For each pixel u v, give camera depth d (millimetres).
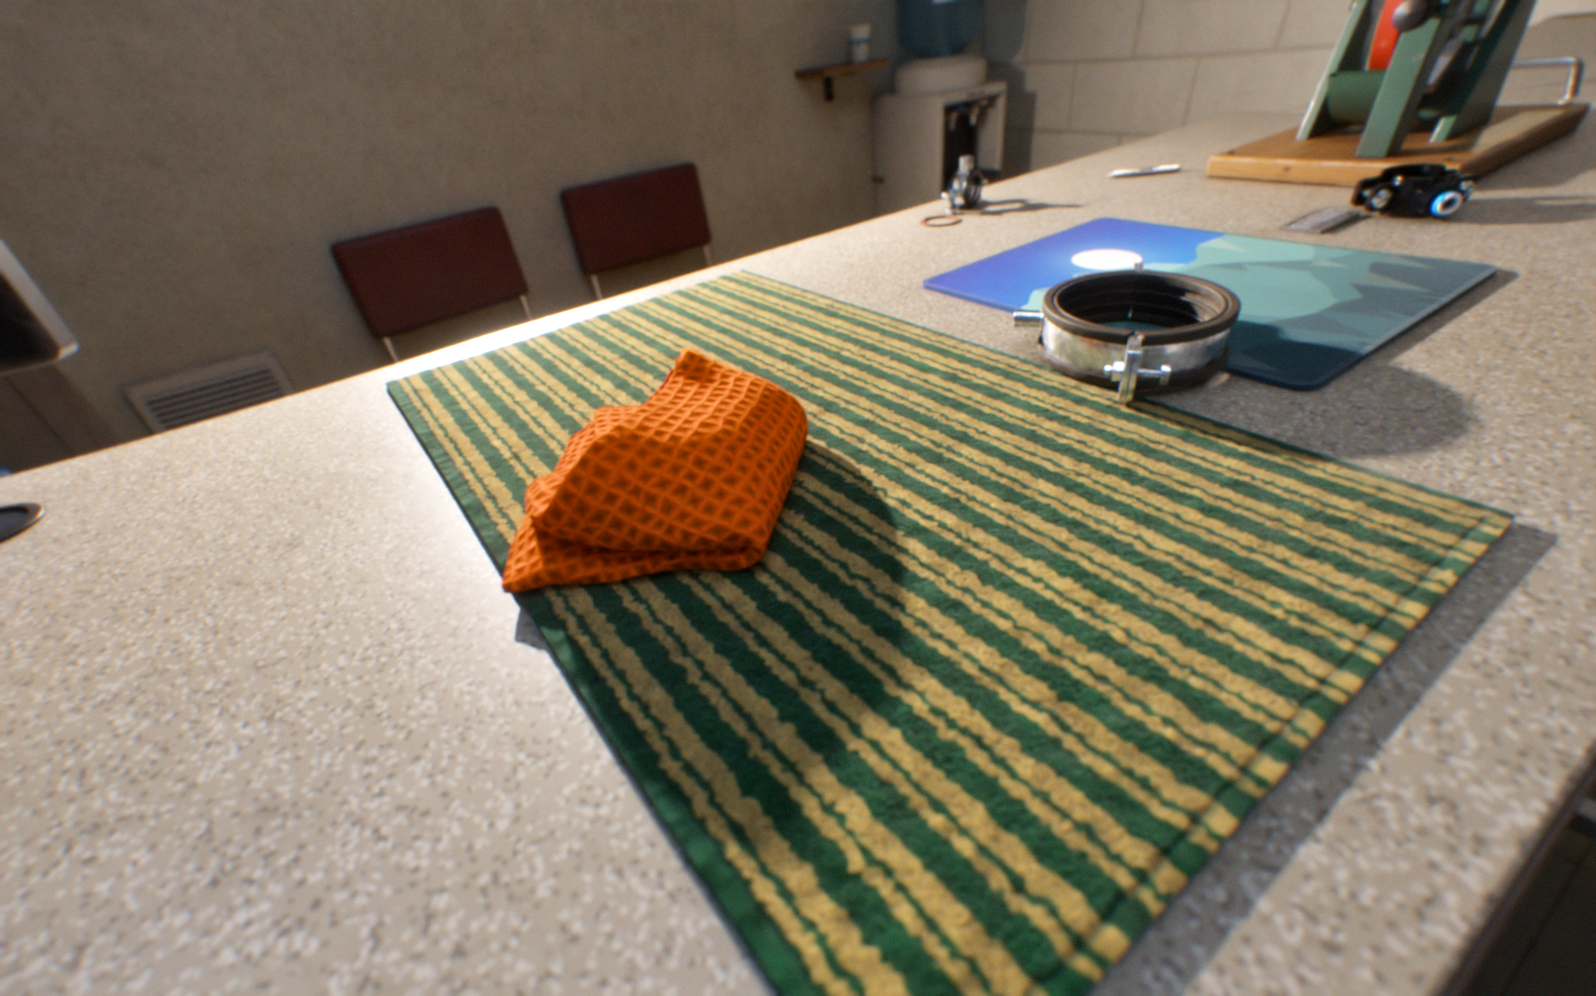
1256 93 1933
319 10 1512
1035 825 198
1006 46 2459
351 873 213
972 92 2192
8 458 1547
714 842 204
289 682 284
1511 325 418
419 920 199
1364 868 183
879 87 2365
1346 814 195
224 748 259
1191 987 166
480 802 228
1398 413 355
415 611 312
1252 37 1892
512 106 1784
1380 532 280
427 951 192
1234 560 276
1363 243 559
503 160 1825
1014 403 399
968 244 675
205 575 354
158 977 195
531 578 301
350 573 342
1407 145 703
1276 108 1911
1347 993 163
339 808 232
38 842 236
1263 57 1890
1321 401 373
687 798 217
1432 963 166
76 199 1436
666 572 309
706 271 695
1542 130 695
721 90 2067
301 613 320
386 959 191
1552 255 494
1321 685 225
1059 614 263
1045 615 263
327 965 192
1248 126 990
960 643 256
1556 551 267
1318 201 664
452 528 364
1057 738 220
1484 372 378
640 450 298
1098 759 212
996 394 410
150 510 416
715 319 566
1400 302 453
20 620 340
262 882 214
